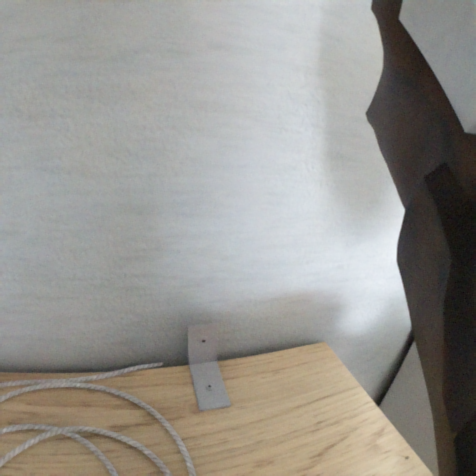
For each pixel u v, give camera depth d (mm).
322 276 255
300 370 227
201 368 220
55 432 137
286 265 238
